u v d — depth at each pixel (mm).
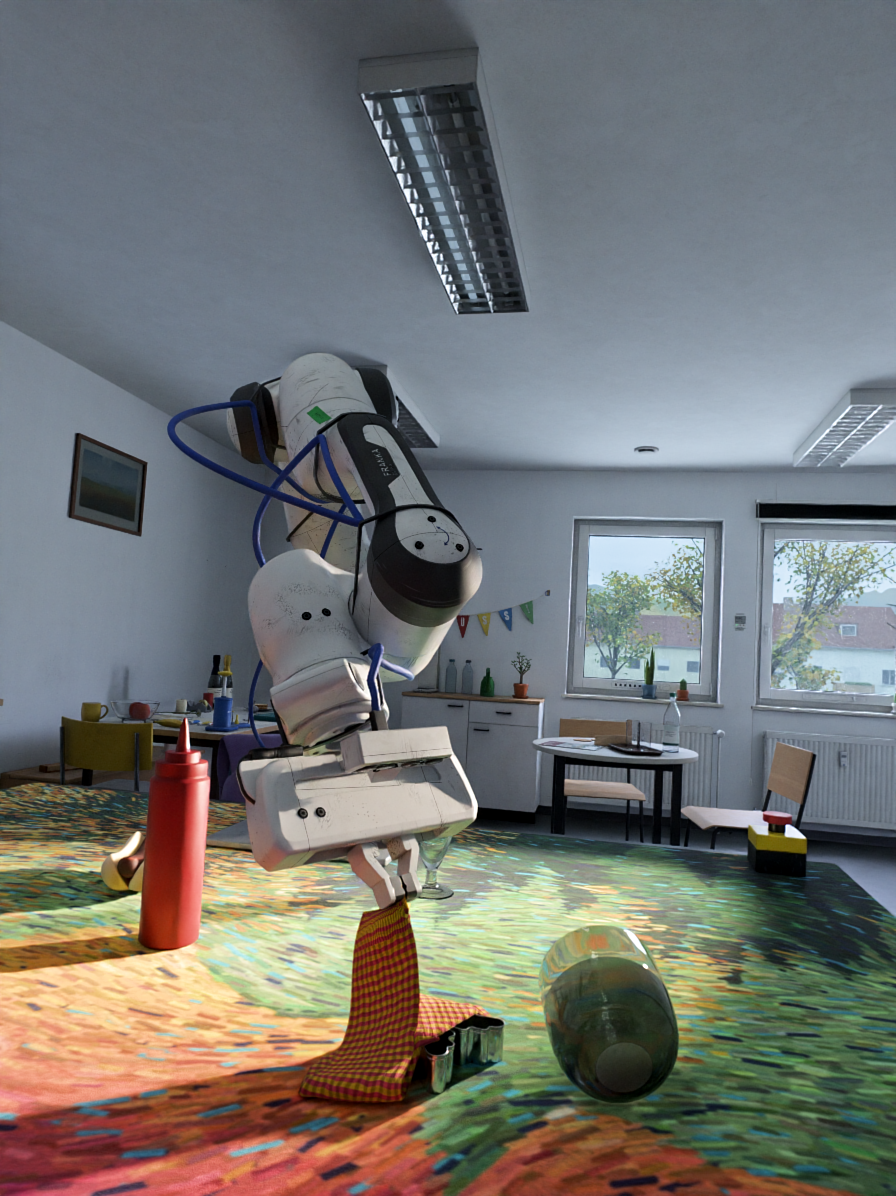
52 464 4028
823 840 5399
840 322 3187
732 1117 494
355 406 838
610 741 3863
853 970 753
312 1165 427
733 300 3053
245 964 692
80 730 3250
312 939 761
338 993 644
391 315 3371
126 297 3328
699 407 4341
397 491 697
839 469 5477
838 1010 661
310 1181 414
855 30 1728
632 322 3306
